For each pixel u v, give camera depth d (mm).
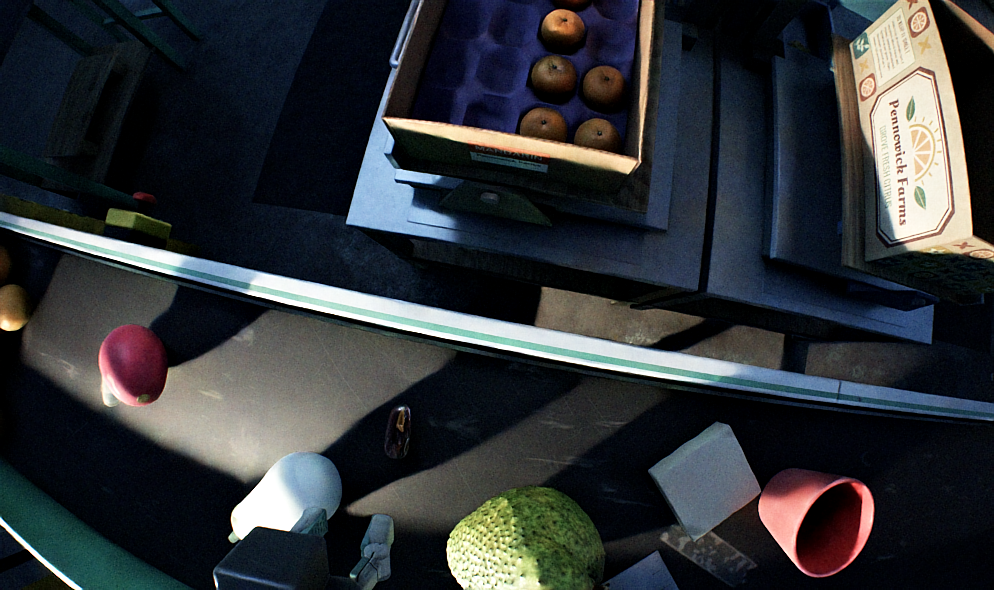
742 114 719
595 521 401
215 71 1301
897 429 407
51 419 404
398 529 400
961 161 338
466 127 423
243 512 352
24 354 412
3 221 396
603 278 1019
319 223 1243
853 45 547
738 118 718
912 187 428
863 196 532
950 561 385
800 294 684
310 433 408
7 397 405
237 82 1294
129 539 391
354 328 418
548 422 411
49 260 426
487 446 408
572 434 409
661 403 412
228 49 1309
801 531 375
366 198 702
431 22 485
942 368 1200
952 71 480
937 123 375
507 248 694
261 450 406
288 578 108
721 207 702
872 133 513
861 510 320
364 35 1299
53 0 1392
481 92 503
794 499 332
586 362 381
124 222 449
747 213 701
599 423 410
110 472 399
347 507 402
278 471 340
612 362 381
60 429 403
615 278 1020
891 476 401
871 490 400
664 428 410
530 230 693
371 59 1289
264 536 129
